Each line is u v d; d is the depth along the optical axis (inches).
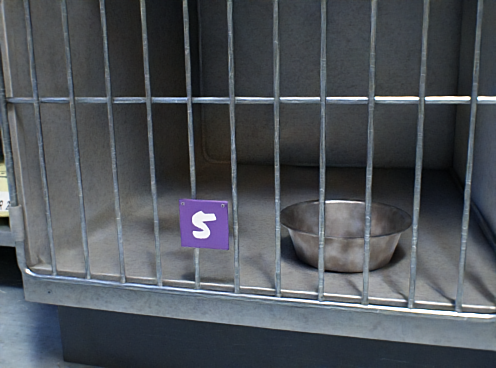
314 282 24.66
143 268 26.72
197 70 50.17
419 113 19.97
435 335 22.12
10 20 24.36
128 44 36.29
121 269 24.68
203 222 22.98
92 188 32.30
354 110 48.01
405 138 47.43
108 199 34.29
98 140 32.82
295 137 49.87
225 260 27.56
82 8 30.53
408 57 45.91
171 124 44.33
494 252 27.57
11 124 25.02
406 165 47.91
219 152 52.05
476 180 35.22
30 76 26.17
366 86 47.30
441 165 47.16
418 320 22.17
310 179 44.74
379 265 25.83
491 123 31.10
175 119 45.16
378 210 29.36
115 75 34.66
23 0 25.43
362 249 24.86
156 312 25.27
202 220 22.96
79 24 30.29
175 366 28.74
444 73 45.47
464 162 40.40
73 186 30.26
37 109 23.99
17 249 25.84
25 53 25.74
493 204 29.80
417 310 21.59
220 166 50.73
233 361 27.77
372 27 19.72
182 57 46.27
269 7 47.90
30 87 26.20
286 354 26.91
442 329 21.99
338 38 47.01
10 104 24.80
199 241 23.23
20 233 25.62
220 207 22.64
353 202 30.24
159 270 24.21
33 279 26.05
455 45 44.78
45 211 25.07
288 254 28.19
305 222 29.75
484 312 21.41
